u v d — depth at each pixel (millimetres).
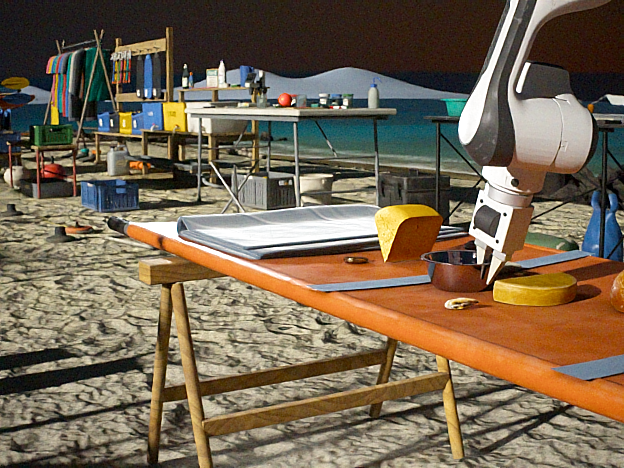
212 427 1704
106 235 5400
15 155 9498
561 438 2107
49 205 6978
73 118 12104
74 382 2569
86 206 6738
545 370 921
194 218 1846
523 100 1093
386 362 2187
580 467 1927
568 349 1001
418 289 1346
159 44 9968
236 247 1640
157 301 3632
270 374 2024
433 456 2027
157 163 8728
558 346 1015
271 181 6504
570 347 1010
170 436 2160
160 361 1844
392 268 1512
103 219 6125
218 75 8955
